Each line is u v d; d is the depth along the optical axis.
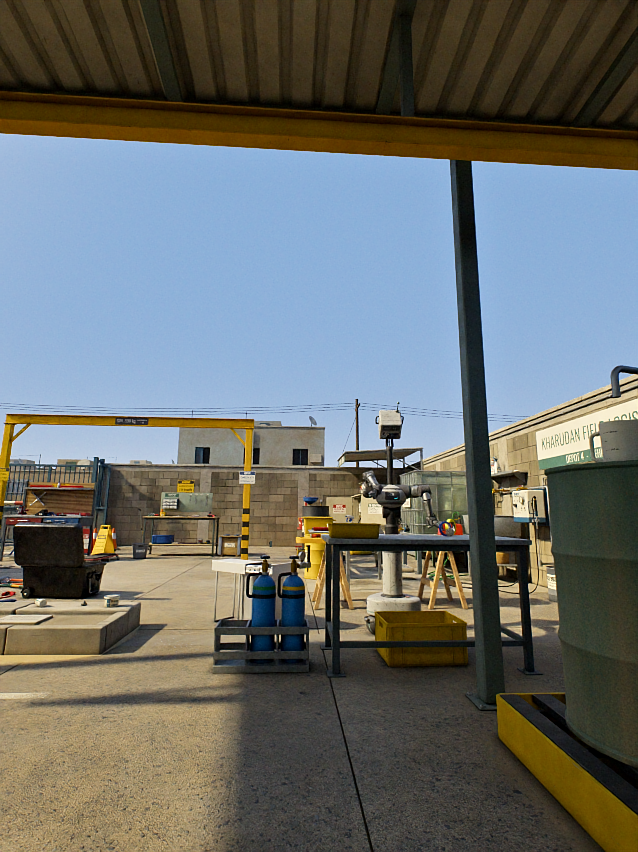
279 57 2.491
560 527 1.632
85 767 1.585
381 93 2.553
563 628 1.613
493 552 2.258
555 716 1.699
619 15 2.274
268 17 2.292
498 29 2.340
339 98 2.712
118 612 3.293
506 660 2.800
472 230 2.595
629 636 1.380
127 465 12.458
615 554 1.431
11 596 4.750
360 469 12.851
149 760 1.634
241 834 1.262
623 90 2.653
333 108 2.775
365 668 2.631
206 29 2.363
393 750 1.719
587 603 1.493
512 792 1.465
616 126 2.917
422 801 1.414
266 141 2.004
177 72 2.566
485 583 2.227
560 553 1.614
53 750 1.696
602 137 2.124
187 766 1.597
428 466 10.628
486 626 2.189
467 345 2.459
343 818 1.332
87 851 1.193
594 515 1.498
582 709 1.490
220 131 1.957
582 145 2.108
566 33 2.357
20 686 2.313
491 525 2.283
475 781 1.523
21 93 1.931
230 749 1.715
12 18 2.304
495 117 2.863
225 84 2.654
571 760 1.362
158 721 1.939
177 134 1.972
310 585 5.666
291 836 1.256
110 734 1.822
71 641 2.837
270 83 2.625
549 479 1.726
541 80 2.598
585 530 1.520
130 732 1.840
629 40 2.308
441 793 1.456
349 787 1.483
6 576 5.763
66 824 1.295
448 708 2.097
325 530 7.122
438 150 2.045
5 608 3.318
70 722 1.923
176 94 2.566
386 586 3.476
